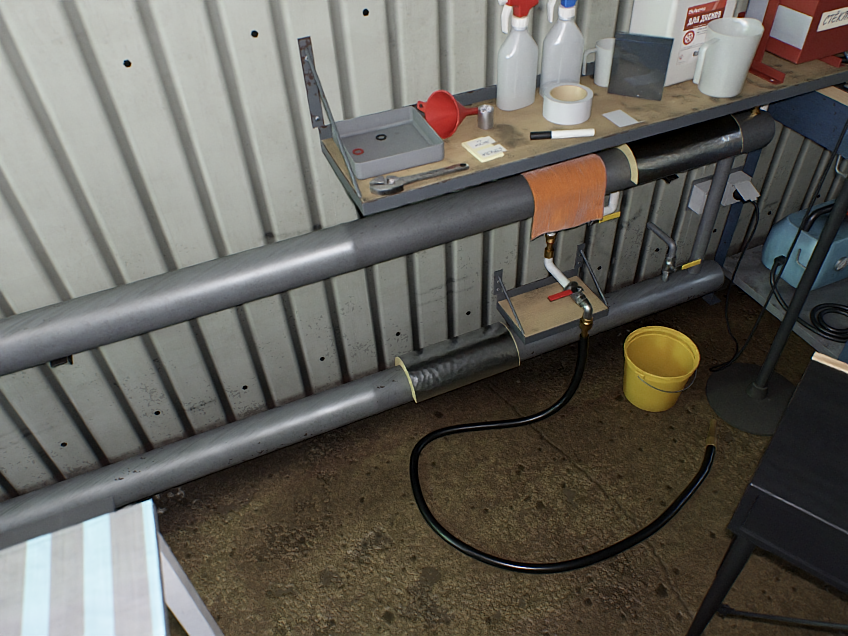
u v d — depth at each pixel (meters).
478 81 1.515
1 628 0.791
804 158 2.181
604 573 1.708
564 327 1.933
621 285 2.213
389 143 1.411
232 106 1.337
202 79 1.273
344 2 1.290
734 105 1.492
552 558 1.745
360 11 1.312
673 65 1.513
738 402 2.056
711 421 2.024
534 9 1.472
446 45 1.440
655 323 2.366
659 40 1.415
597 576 1.704
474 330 1.961
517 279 2.006
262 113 1.361
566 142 1.386
